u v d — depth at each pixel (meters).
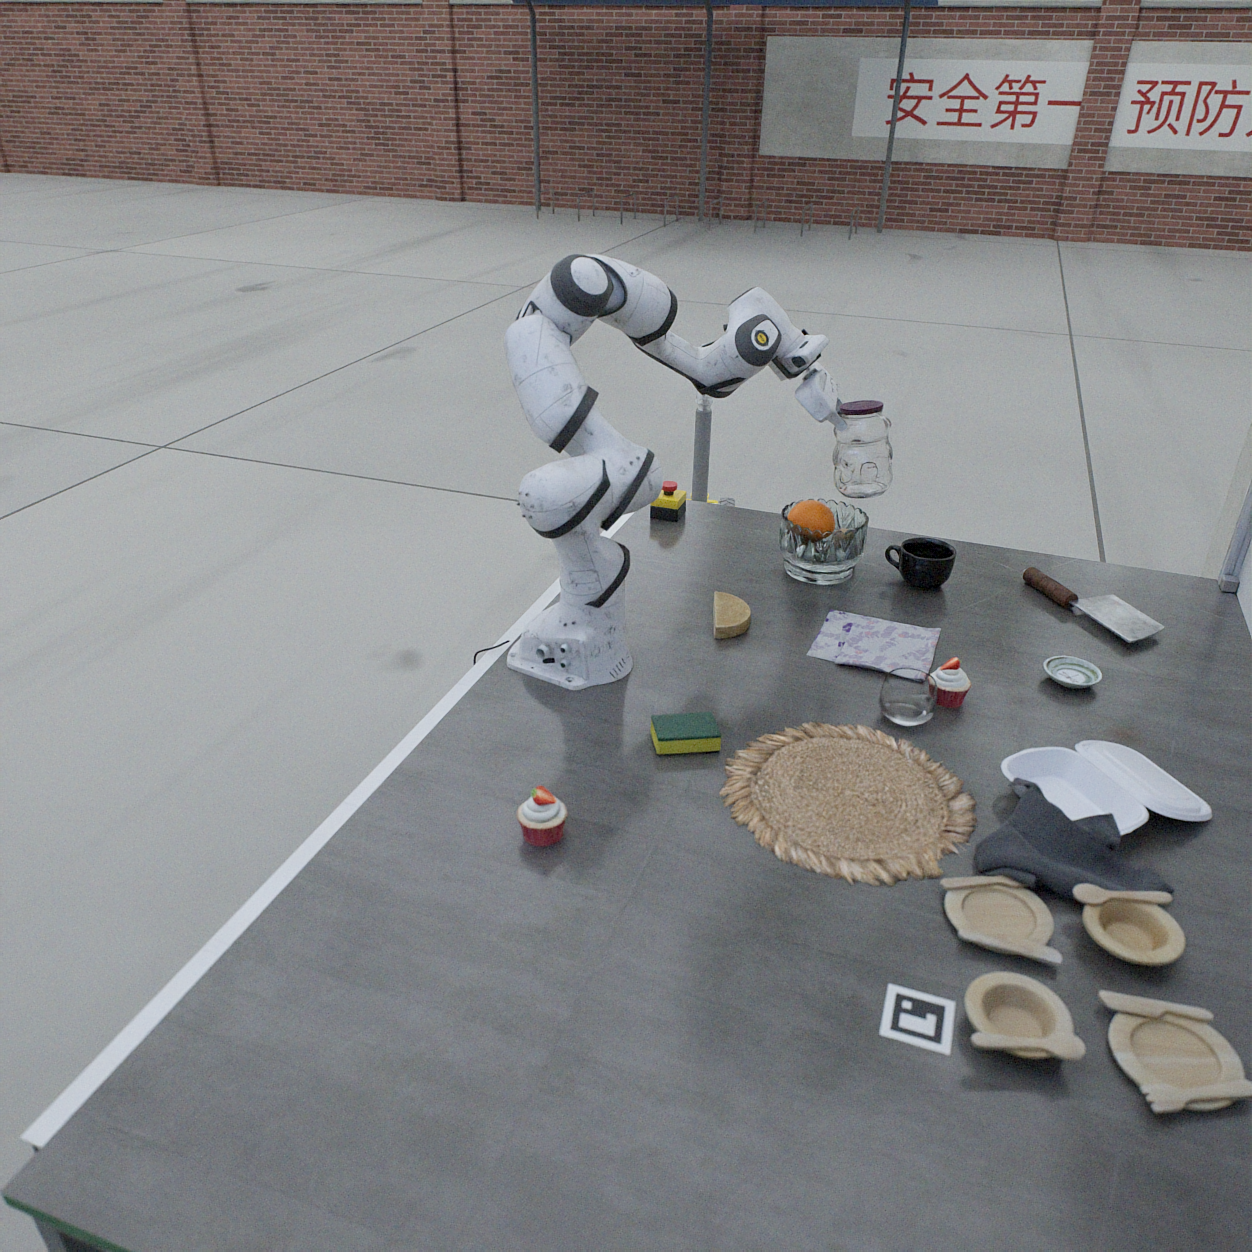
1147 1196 0.975
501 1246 0.924
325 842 1.395
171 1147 1.001
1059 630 1.945
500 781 1.513
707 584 2.090
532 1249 0.922
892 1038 1.127
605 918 1.277
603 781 1.517
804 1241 0.932
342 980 1.185
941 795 1.498
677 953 1.229
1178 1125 1.041
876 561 2.199
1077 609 2.021
